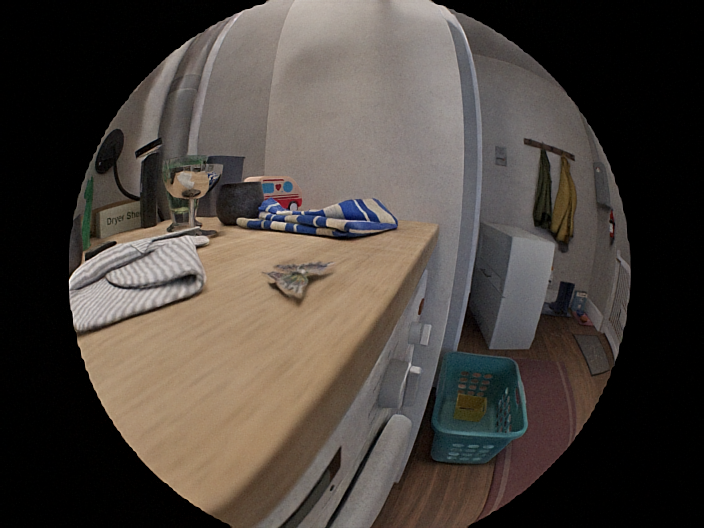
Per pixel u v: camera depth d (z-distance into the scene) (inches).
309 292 6.30
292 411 2.81
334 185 22.39
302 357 3.87
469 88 35.07
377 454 10.75
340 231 12.63
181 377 3.02
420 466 32.85
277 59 20.68
